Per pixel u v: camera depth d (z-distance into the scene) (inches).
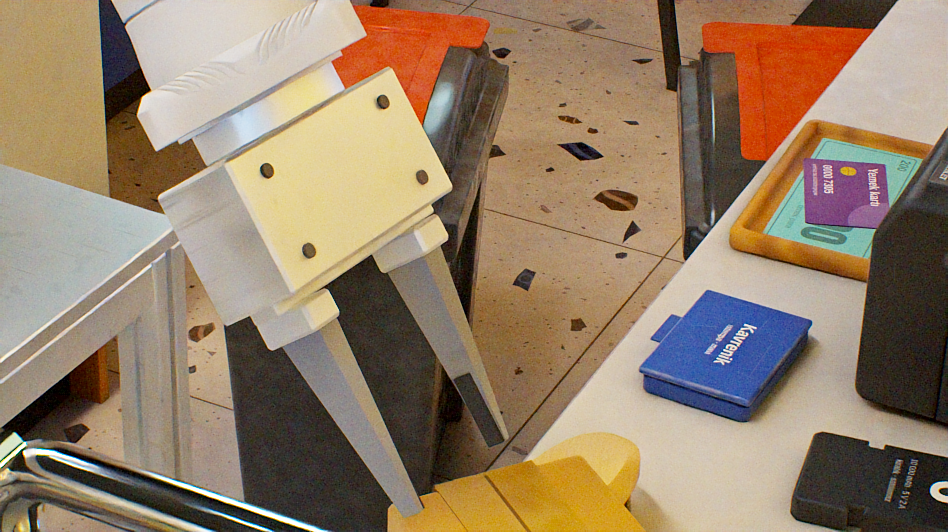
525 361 118.41
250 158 35.55
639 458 46.69
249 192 35.32
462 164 98.81
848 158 60.68
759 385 50.81
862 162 60.43
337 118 37.18
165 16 35.96
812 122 61.76
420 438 100.33
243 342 98.93
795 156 60.30
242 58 34.41
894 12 69.21
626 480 45.99
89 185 106.89
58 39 101.76
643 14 154.57
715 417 50.87
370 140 37.58
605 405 51.15
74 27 102.68
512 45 149.98
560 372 117.63
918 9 69.44
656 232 129.95
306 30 34.47
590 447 46.59
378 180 37.43
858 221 57.78
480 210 108.58
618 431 50.31
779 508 48.10
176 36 35.94
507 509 39.80
